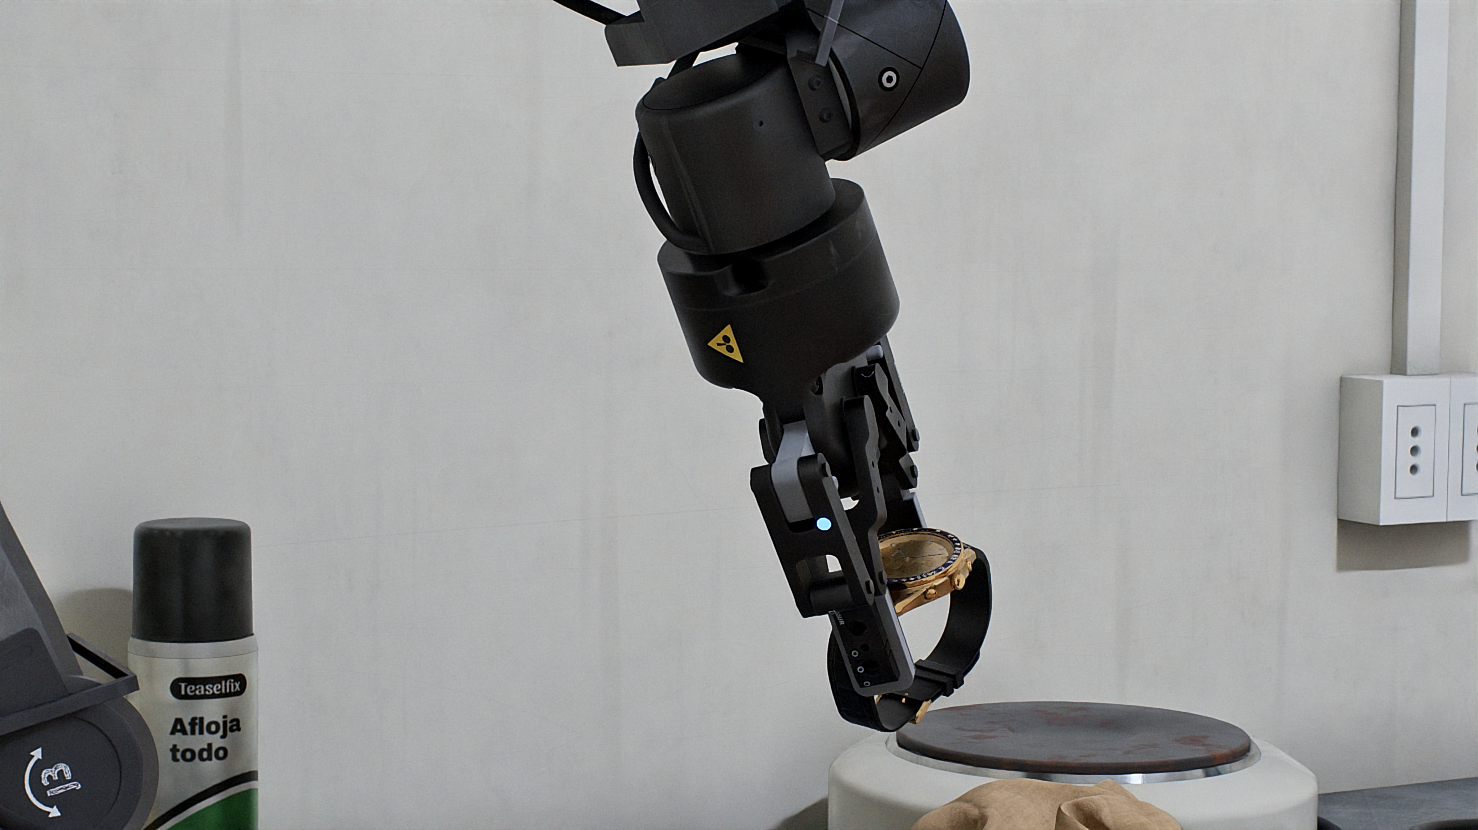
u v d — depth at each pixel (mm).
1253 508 1619
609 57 1428
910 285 1512
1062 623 1568
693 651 1470
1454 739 1694
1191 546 1602
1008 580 1551
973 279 1529
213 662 1268
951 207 1520
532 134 1412
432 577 1405
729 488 1473
